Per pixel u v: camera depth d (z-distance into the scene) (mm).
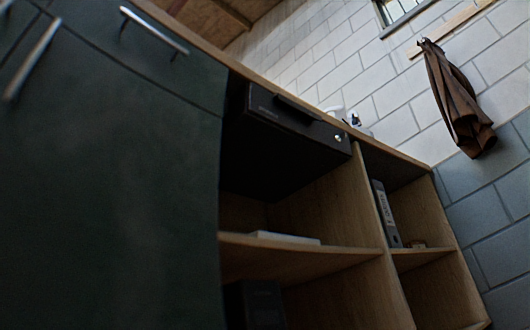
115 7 426
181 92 502
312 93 2342
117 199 276
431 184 1444
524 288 994
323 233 931
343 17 2662
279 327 445
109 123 324
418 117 1721
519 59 1575
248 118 680
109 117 329
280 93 816
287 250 538
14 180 142
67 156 233
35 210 154
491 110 1512
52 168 203
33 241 131
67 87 274
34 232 138
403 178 1443
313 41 2727
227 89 726
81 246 189
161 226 316
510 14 1752
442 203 1386
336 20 2698
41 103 222
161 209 333
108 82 353
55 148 220
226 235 434
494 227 1203
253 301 446
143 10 499
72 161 237
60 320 105
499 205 1246
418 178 1496
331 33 2633
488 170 1360
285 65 2790
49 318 94
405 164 1339
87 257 188
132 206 292
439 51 1770
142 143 366
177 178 393
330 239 905
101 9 390
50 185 190
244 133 711
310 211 1008
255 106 690
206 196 424
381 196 1123
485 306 1022
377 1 2726
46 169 194
